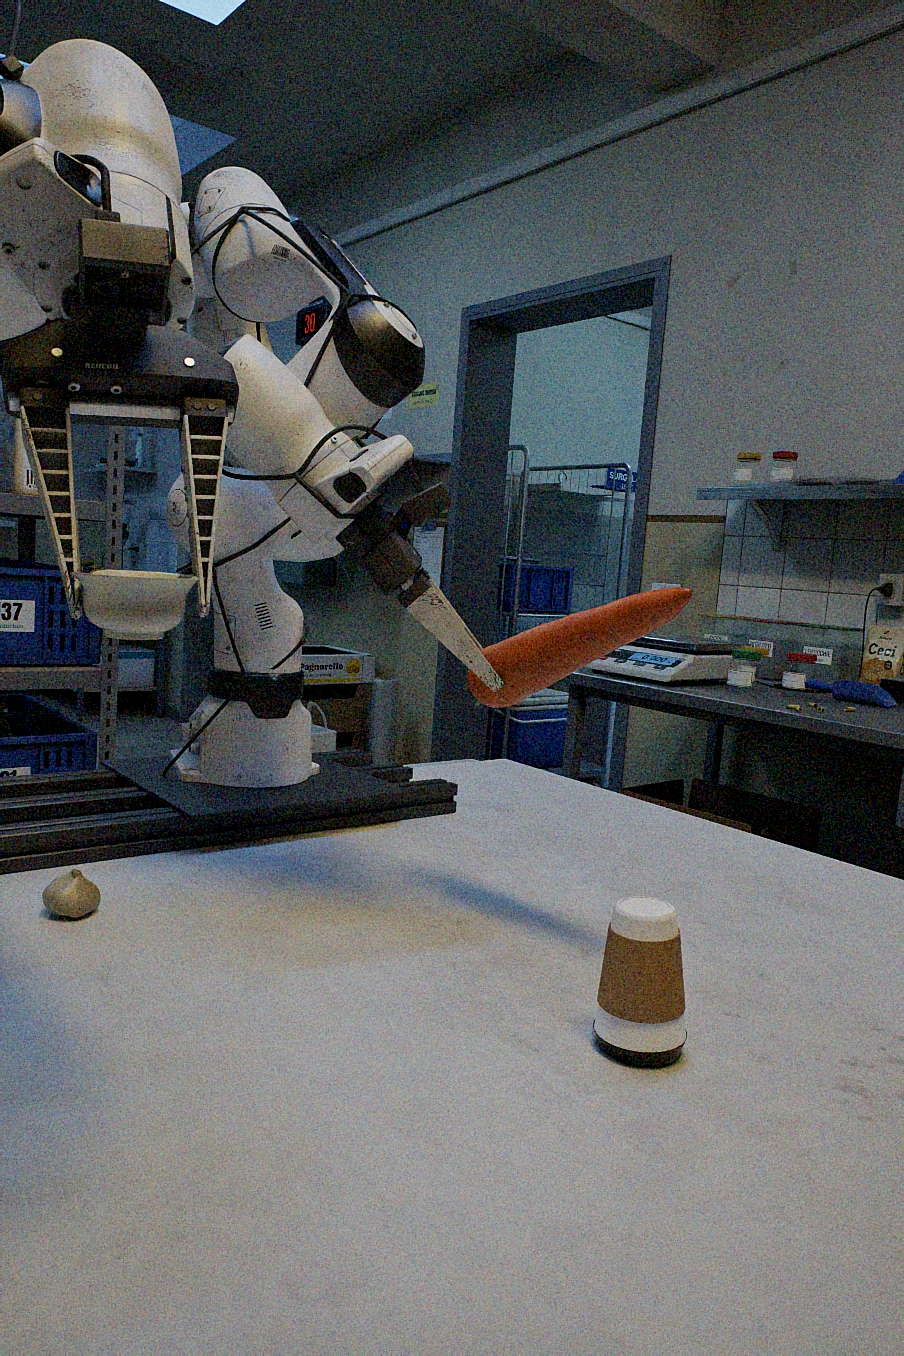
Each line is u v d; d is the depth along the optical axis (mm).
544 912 965
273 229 939
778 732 2069
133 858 1038
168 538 6383
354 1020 713
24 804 1069
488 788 1481
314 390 883
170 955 802
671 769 3156
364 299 870
